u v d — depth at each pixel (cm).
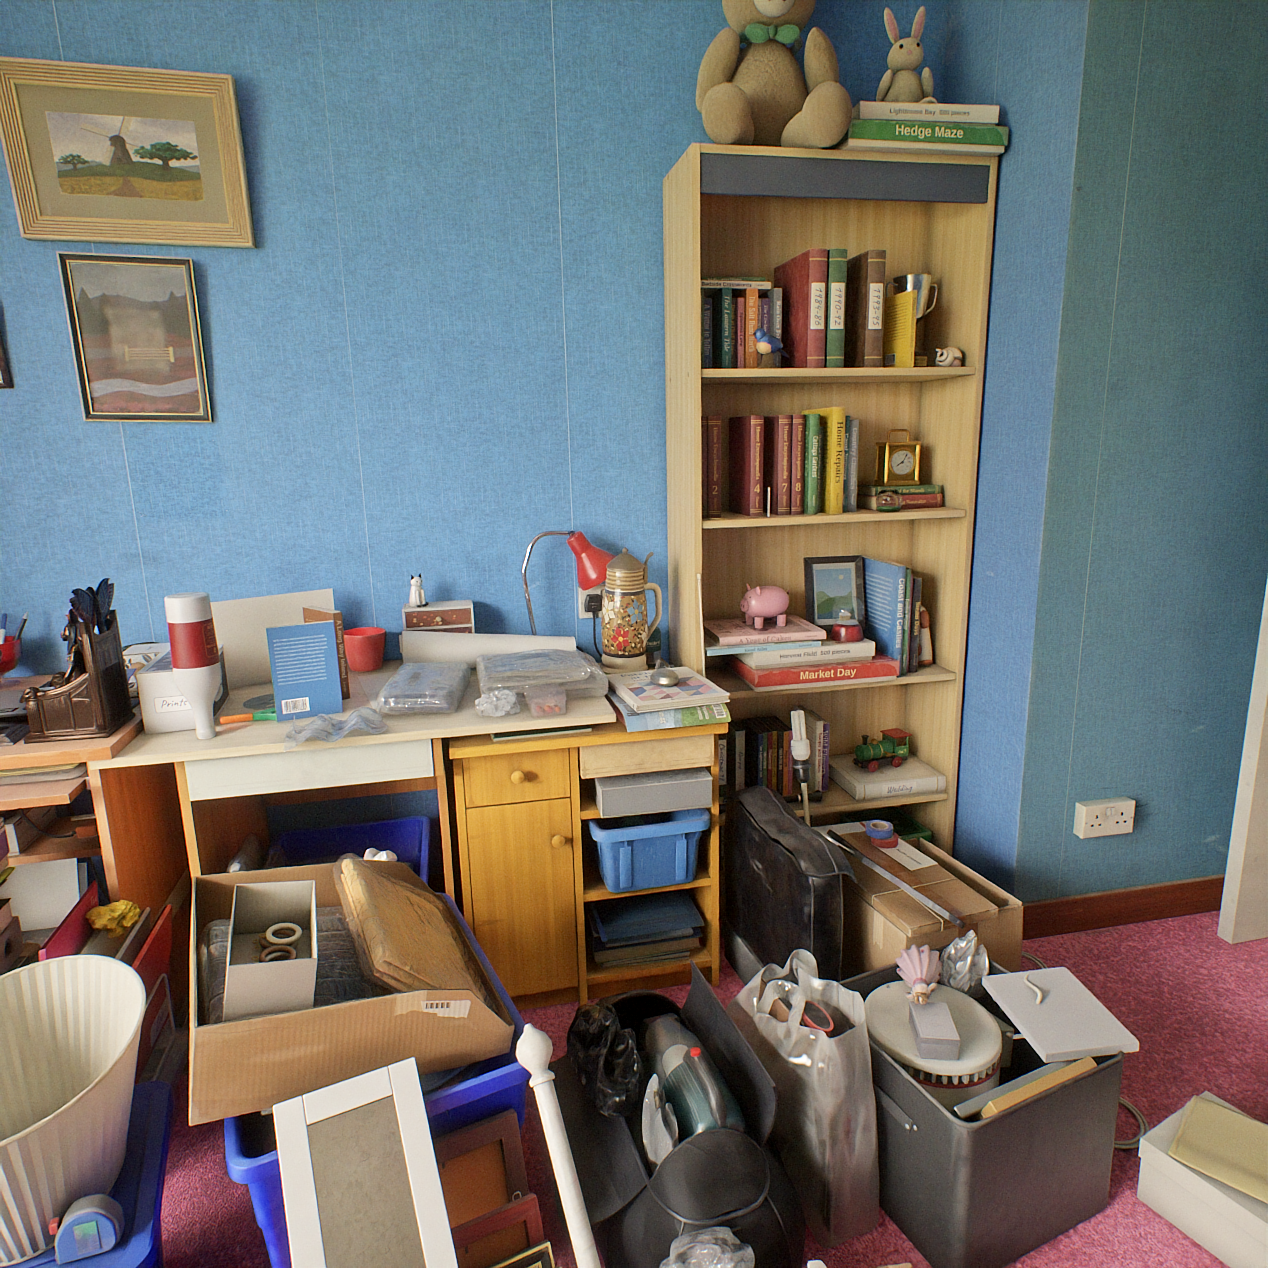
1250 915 214.3
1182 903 228.0
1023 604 205.7
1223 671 216.5
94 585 205.9
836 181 195.3
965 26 213.3
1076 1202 139.0
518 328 213.9
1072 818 216.2
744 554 236.6
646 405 224.7
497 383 215.6
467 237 207.1
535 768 181.4
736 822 197.3
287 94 193.2
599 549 221.1
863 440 237.0
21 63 177.0
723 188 190.4
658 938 198.5
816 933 169.3
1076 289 186.1
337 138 197.0
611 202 212.4
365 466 213.2
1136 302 189.8
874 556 245.1
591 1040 142.5
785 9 189.1
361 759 168.6
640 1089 138.2
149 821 183.1
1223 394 199.4
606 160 210.1
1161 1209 142.0
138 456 202.1
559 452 222.5
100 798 161.2
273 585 214.5
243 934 127.8
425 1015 119.4
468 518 221.1
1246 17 181.3
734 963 208.6
